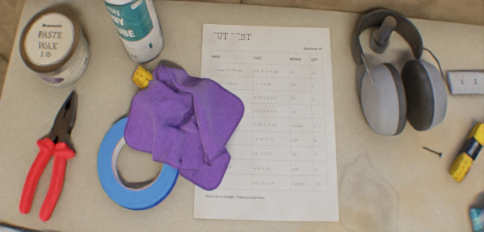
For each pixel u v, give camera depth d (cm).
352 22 67.8
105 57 65.5
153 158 59.2
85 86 64.0
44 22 60.9
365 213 58.3
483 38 67.3
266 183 59.6
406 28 64.4
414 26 63.1
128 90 63.8
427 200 58.9
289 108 63.1
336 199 58.9
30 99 63.2
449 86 63.7
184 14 67.9
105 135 59.7
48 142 59.1
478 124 61.0
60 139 59.5
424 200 58.9
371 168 60.3
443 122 62.6
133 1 51.6
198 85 60.9
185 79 62.8
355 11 68.3
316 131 62.0
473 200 58.9
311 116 62.7
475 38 67.2
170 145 58.7
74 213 58.0
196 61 65.3
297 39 66.6
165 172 58.1
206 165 60.1
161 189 57.4
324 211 58.3
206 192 59.0
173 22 67.5
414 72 57.6
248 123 62.3
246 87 64.0
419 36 62.2
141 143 60.0
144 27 57.3
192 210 58.3
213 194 59.0
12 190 58.8
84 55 63.2
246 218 58.0
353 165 60.5
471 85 63.6
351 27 67.5
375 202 58.8
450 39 67.1
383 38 62.9
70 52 59.2
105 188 57.3
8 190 58.8
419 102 56.6
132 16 53.8
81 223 57.6
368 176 60.0
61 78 61.4
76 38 59.9
